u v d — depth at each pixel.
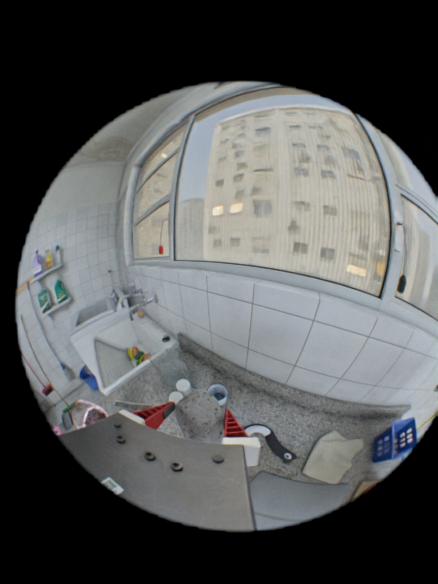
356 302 0.227
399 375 0.126
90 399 0.500
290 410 0.320
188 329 0.526
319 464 0.112
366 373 0.200
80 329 0.447
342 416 0.244
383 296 0.177
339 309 0.211
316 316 0.243
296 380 0.330
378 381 0.177
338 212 0.185
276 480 0.100
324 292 0.267
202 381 0.427
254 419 0.302
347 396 0.247
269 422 0.289
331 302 0.217
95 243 0.691
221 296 0.358
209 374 0.461
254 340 0.355
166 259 0.552
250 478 0.117
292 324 0.279
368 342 0.186
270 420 0.295
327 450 0.143
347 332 0.213
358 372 0.214
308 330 0.263
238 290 0.322
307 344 0.275
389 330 0.147
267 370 0.375
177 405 0.118
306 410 0.309
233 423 0.089
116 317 0.754
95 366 0.326
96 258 0.769
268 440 0.227
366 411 0.190
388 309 0.174
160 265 0.587
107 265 0.933
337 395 0.267
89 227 0.533
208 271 0.414
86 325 0.498
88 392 0.554
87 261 0.667
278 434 0.247
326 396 0.290
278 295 0.273
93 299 0.846
